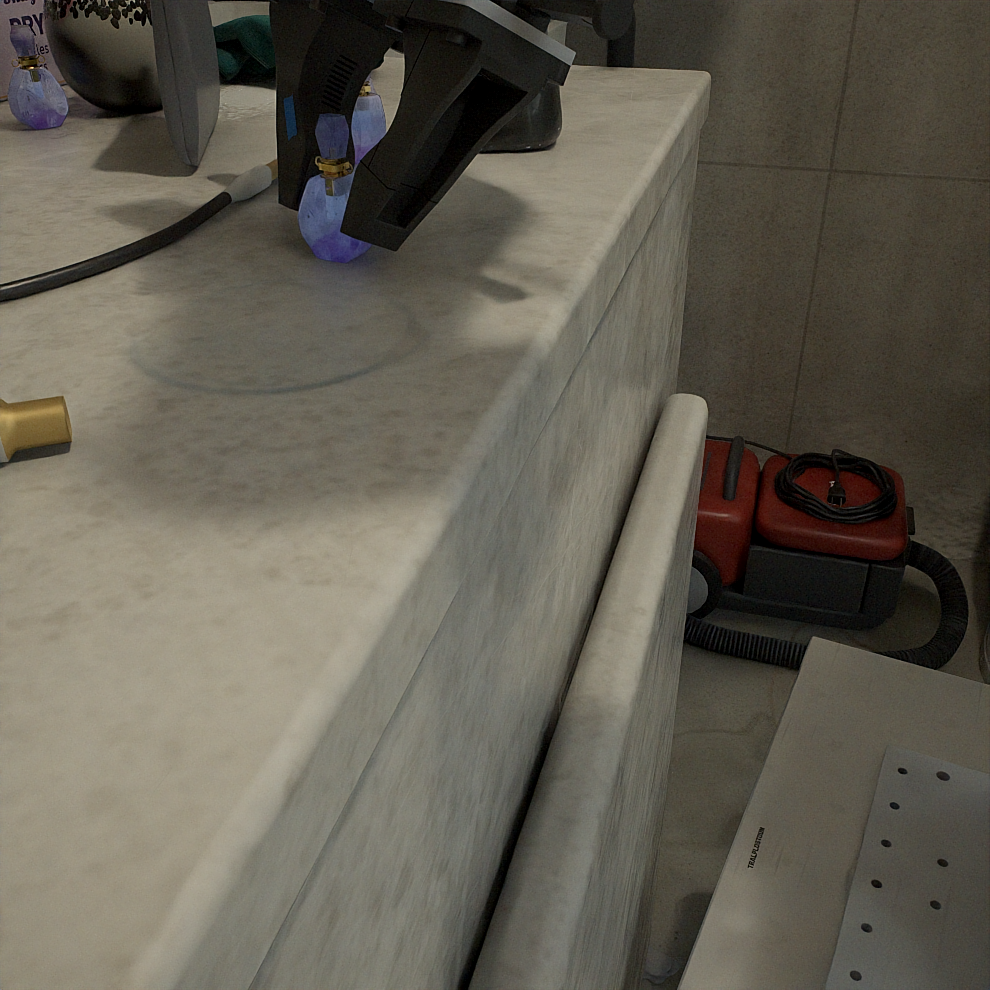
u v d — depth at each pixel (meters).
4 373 0.281
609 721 0.409
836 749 0.772
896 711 0.805
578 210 0.400
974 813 0.708
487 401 0.265
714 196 1.588
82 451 0.244
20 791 0.157
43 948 0.135
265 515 0.221
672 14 1.476
